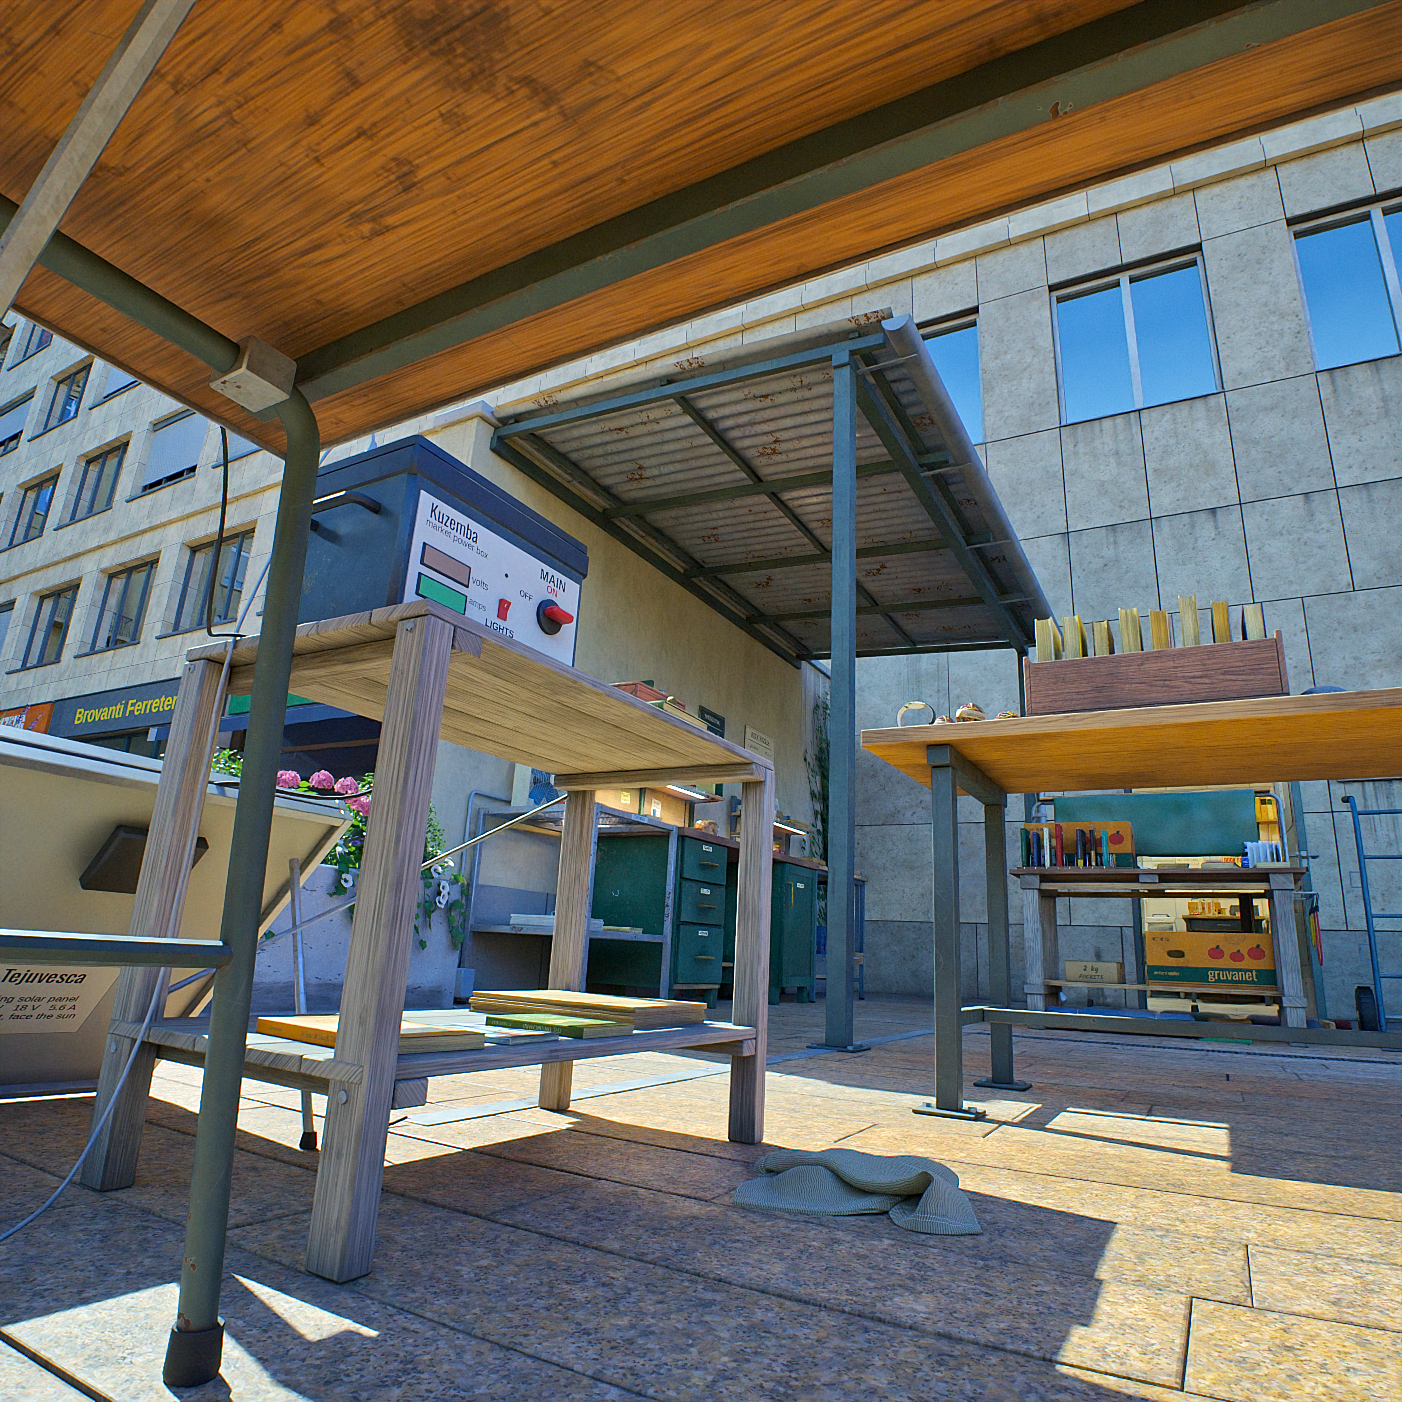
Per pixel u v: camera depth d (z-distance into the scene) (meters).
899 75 0.448
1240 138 0.462
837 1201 1.024
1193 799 4.515
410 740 0.829
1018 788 2.276
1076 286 8.742
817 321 10.104
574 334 0.660
